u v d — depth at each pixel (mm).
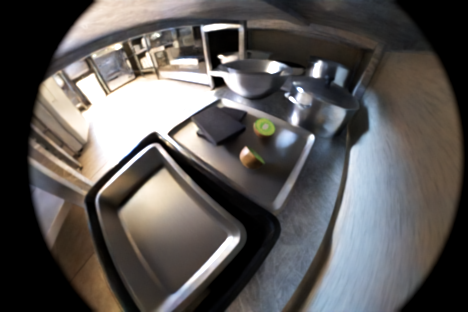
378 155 180
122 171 222
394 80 163
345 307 63
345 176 305
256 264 132
